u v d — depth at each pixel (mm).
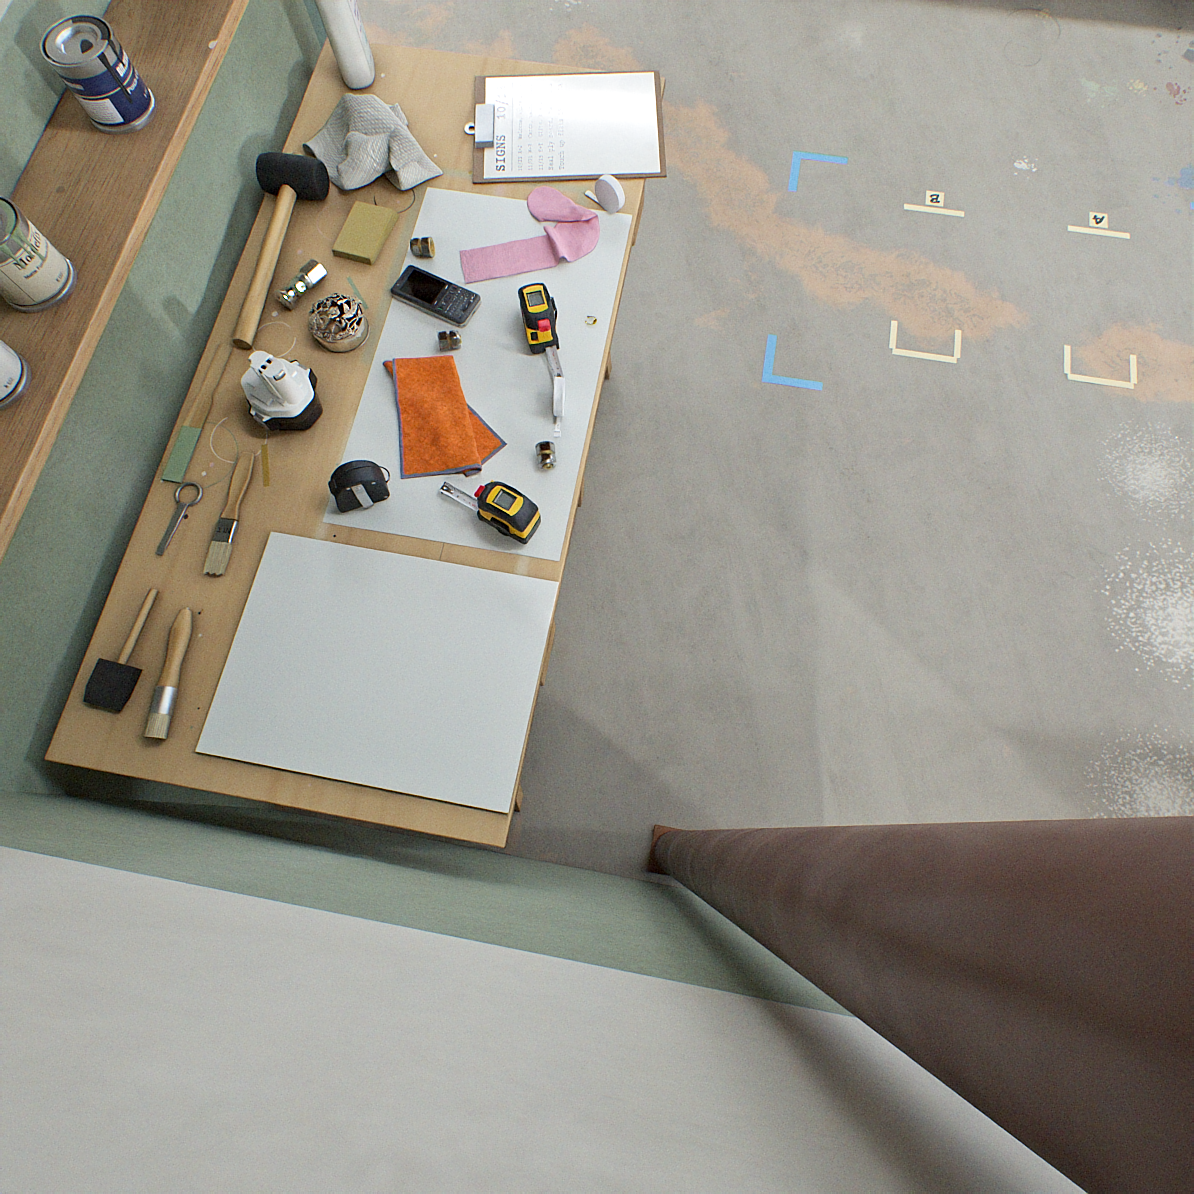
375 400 1042
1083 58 2195
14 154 773
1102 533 1762
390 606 949
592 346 1063
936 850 231
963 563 1745
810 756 1621
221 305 1146
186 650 942
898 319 1942
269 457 1020
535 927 598
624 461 1834
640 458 1836
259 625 944
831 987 306
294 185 1104
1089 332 1922
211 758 903
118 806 973
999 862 188
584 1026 329
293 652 933
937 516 1780
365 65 1180
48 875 439
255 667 929
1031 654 1680
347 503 971
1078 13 2248
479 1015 315
